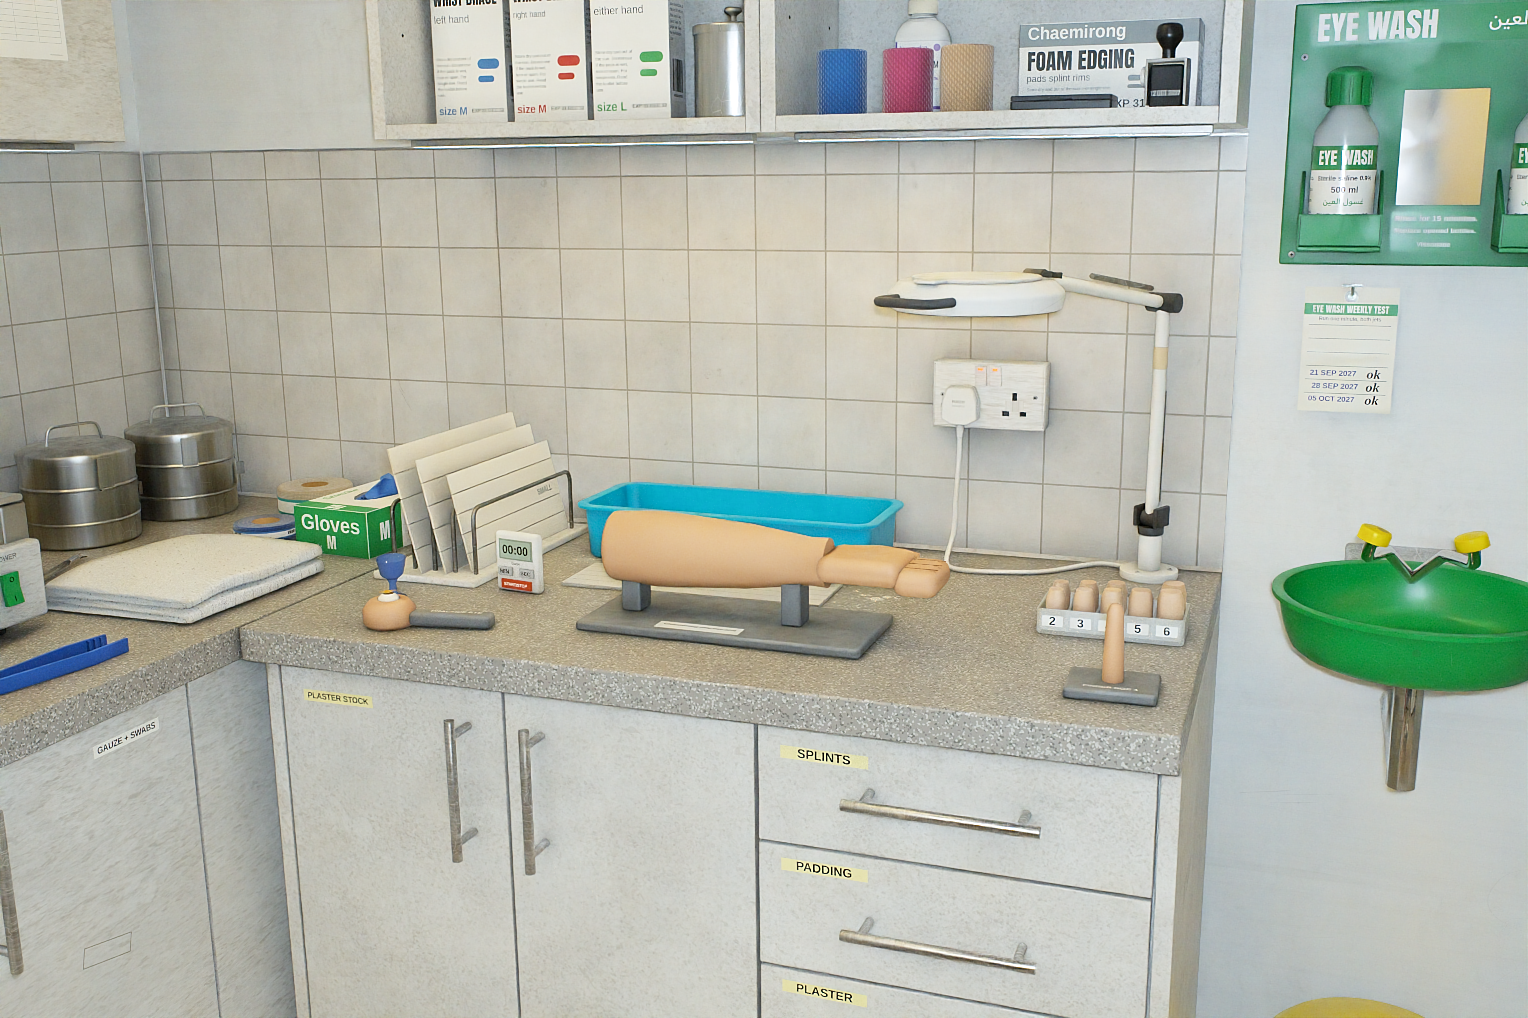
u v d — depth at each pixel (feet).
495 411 7.226
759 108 5.555
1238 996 6.579
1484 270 5.629
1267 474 6.062
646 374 6.903
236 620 5.650
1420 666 4.855
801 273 6.538
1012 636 5.363
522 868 5.503
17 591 5.380
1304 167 5.746
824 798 5.004
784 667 5.052
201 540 6.326
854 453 6.631
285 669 5.692
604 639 5.375
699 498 6.777
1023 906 4.835
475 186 7.004
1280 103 5.751
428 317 7.244
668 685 4.969
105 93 6.106
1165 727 4.476
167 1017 5.549
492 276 7.074
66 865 5.035
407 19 6.215
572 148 6.790
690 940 5.313
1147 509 6.058
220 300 7.653
